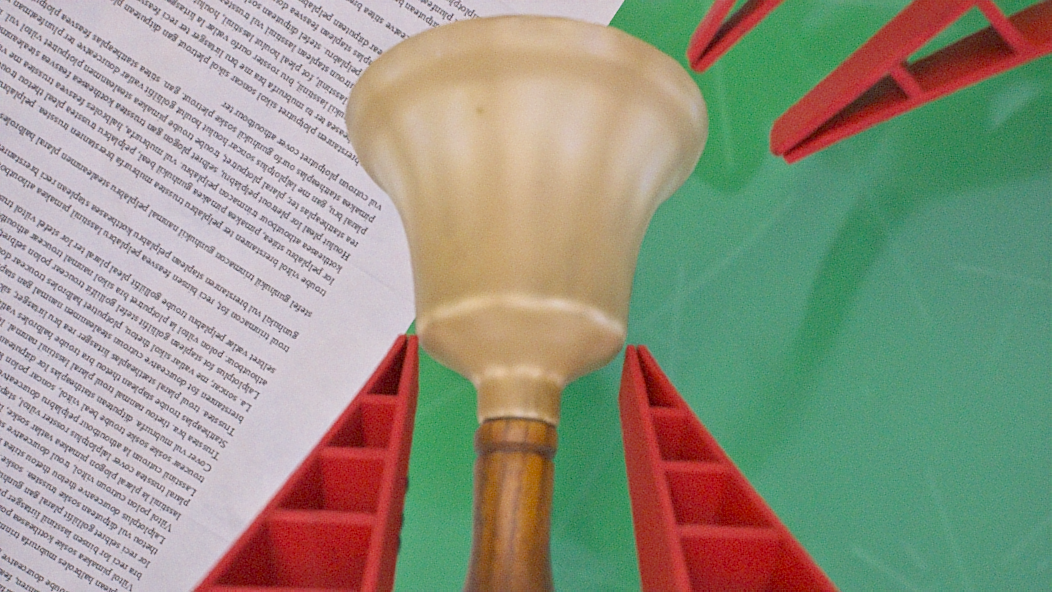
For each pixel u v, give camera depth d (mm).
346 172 311
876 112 151
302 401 315
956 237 331
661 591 140
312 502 151
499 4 311
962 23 326
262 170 308
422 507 321
